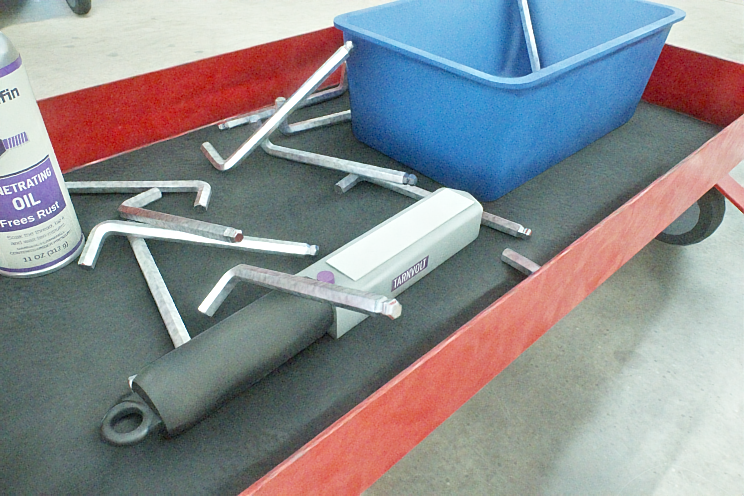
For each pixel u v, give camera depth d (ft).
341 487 0.909
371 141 1.903
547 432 1.581
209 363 1.021
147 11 4.524
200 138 1.956
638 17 2.033
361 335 1.256
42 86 3.328
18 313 1.281
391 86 1.705
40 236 1.331
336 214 1.620
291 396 1.123
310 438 1.051
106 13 4.454
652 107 2.261
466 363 1.035
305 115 2.120
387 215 1.623
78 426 1.058
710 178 1.734
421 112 1.662
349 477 0.912
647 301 2.013
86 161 1.793
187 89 1.917
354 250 1.310
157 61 3.687
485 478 1.468
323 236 1.537
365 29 1.848
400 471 1.477
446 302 1.347
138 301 1.321
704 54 2.086
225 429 1.061
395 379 0.871
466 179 1.655
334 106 2.189
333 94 2.225
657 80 2.243
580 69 1.612
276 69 2.128
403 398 0.914
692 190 1.642
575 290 1.297
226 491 0.966
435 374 0.959
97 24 4.239
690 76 2.151
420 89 1.622
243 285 1.374
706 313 1.973
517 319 1.116
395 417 0.927
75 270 1.401
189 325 1.266
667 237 2.238
